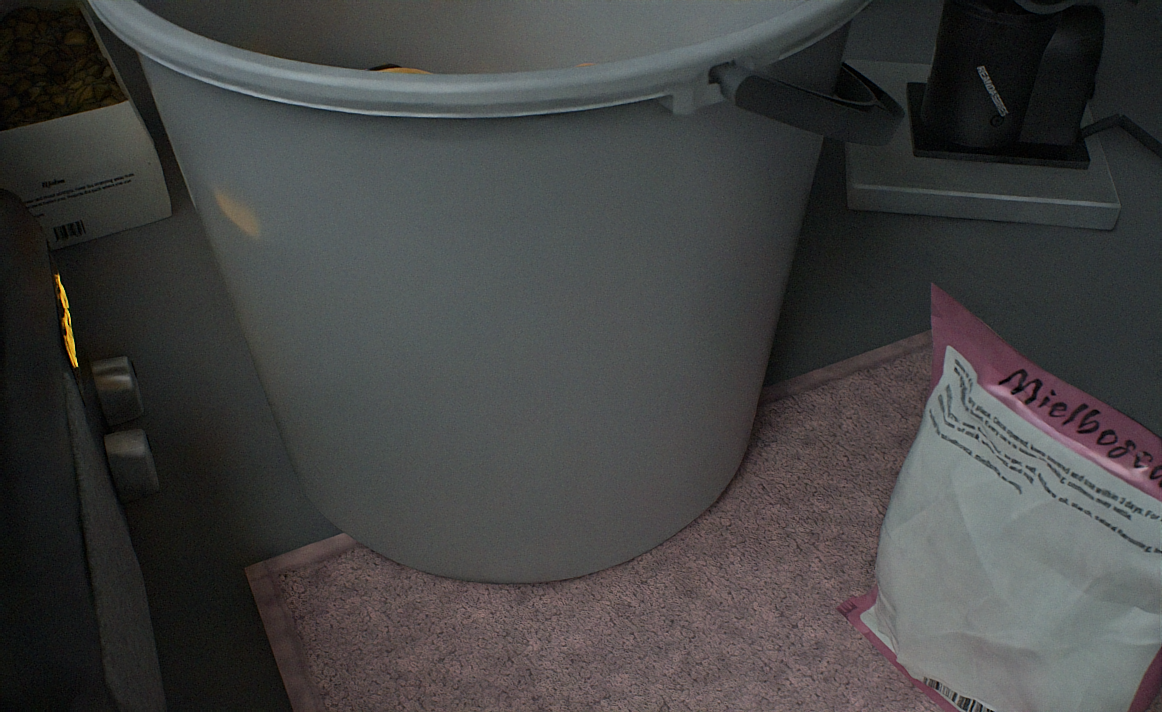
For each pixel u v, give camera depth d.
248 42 0.529
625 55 0.591
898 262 0.687
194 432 0.591
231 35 0.519
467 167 0.358
